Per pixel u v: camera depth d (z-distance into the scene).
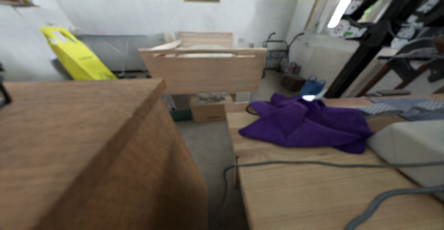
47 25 1.843
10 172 0.079
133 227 0.133
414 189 0.137
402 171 0.176
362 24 0.439
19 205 0.064
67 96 0.168
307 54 2.177
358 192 0.162
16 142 0.100
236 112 0.317
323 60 1.757
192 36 2.470
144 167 0.164
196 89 1.313
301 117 0.230
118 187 0.120
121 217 0.120
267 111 0.279
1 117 0.127
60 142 0.100
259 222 0.136
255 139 0.239
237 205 0.722
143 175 0.160
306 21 2.123
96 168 0.090
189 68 1.137
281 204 0.150
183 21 2.320
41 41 1.758
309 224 0.135
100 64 1.517
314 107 0.269
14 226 0.057
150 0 2.070
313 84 1.676
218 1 2.159
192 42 2.548
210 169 0.907
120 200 0.120
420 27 0.356
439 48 0.689
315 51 1.862
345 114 0.256
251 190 0.163
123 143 0.118
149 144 0.181
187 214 0.325
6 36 1.456
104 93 0.177
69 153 0.091
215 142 1.125
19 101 0.155
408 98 0.384
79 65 1.358
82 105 0.148
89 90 0.185
